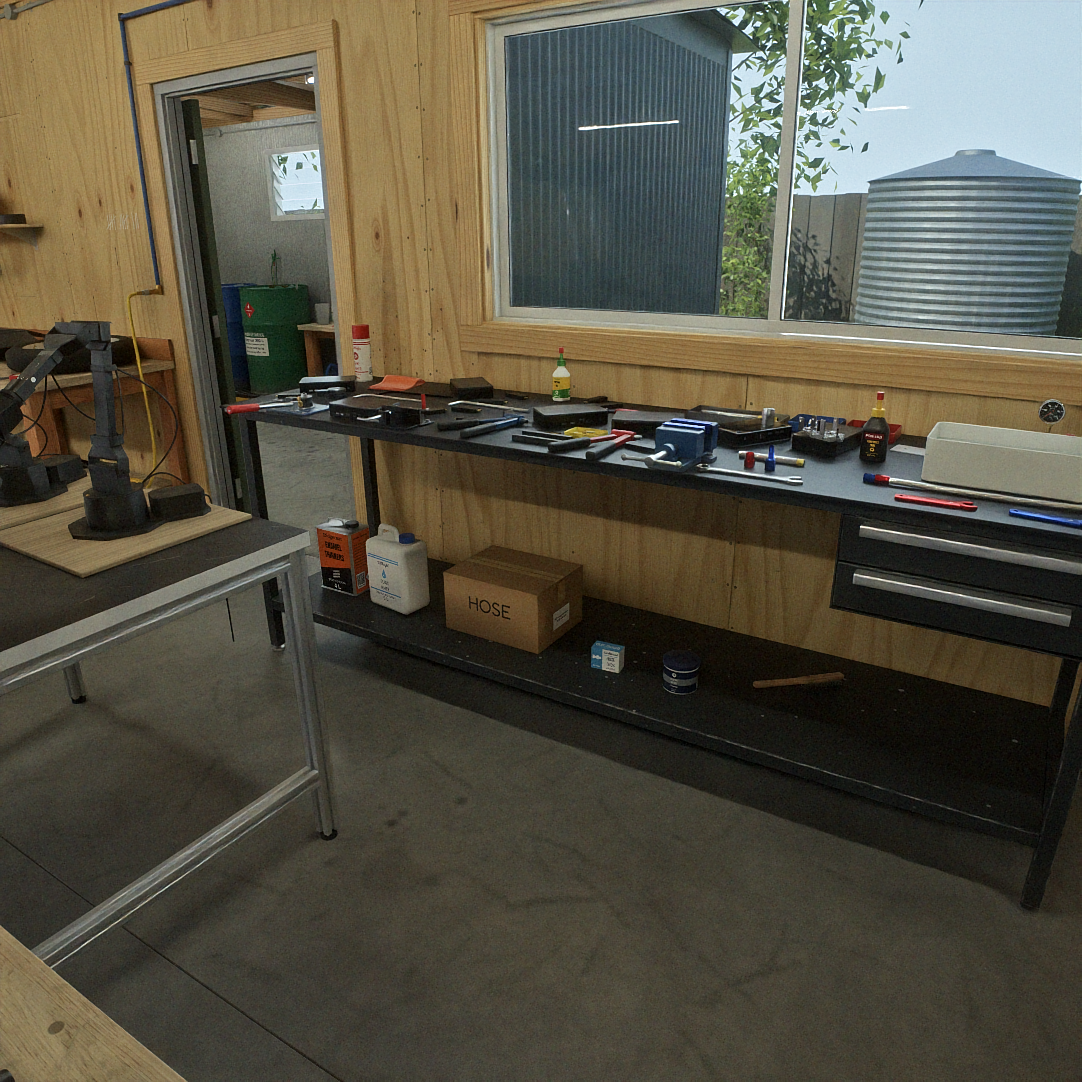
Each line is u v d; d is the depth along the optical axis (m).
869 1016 1.583
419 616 2.800
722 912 1.847
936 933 1.772
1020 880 1.911
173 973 1.691
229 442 4.085
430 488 3.253
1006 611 1.620
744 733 2.133
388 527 2.795
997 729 2.126
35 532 1.787
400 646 2.656
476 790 2.270
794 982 1.664
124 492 1.780
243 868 1.986
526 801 2.225
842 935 1.776
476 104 2.625
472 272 2.815
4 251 4.386
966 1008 1.590
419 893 1.912
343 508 4.593
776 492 1.830
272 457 5.653
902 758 2.018
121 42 3.402
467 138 2.662
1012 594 1.637
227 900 1.887
